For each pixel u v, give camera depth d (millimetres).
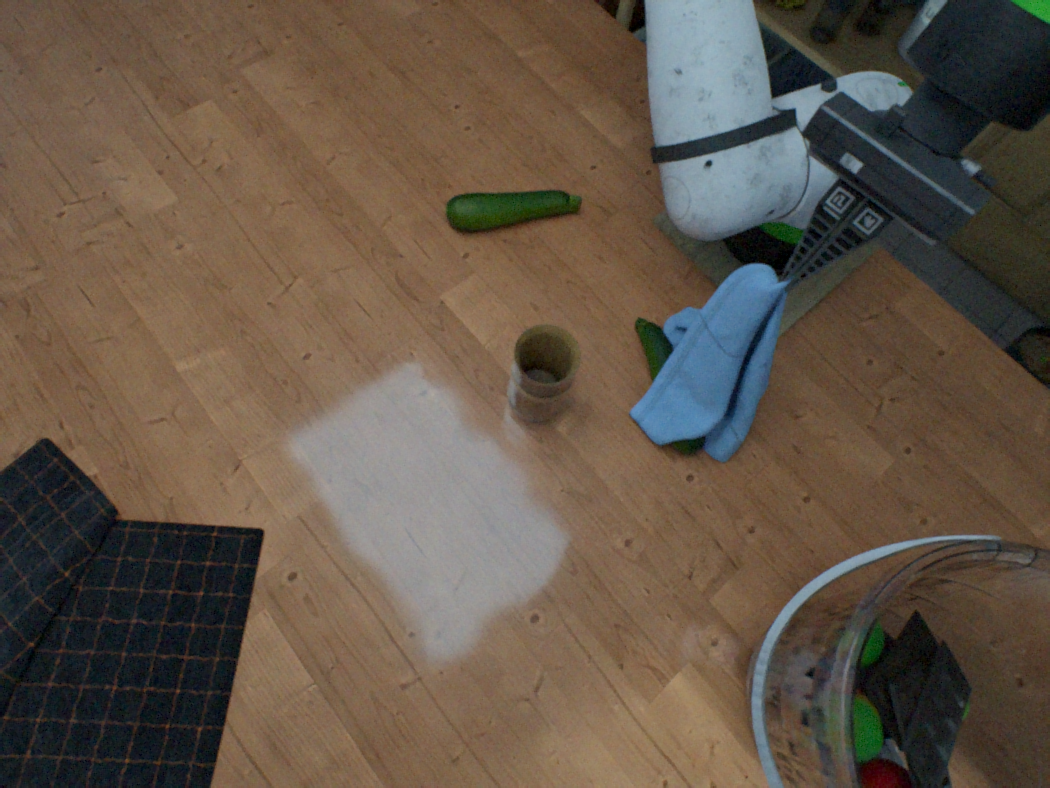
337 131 883
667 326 791
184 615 621
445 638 638
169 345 735
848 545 715
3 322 727
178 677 599
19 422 684
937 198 373
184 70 902
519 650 640
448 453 714
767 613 677
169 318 748
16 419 685
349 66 934
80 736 574
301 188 840
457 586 659
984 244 1866
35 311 736
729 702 639
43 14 919
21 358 712
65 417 691
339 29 962
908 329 840
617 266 837
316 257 800
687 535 702
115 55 901
